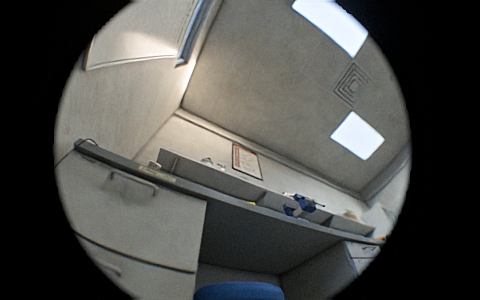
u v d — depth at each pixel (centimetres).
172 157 129.9
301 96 242.1
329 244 79.7
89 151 45.6
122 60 56.9
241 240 74.0
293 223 66.4
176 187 53.8
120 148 97.0
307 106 250.8
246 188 150.0
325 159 309.9
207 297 38.8
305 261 92.0
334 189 303.1
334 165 318.7
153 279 31.3
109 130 74.4
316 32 192.2
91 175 42.1
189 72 207.6
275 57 212.3
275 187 205.6
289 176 250.1
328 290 69.0
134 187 46.9
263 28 192.5
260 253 82.6
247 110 255.2
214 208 60.0
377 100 240.6
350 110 252.6
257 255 84.1
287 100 246.0
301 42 200.4
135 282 28.8
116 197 41.6
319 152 300.5
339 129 271.5
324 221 183.6
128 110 86.6
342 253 74.1
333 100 244.2
